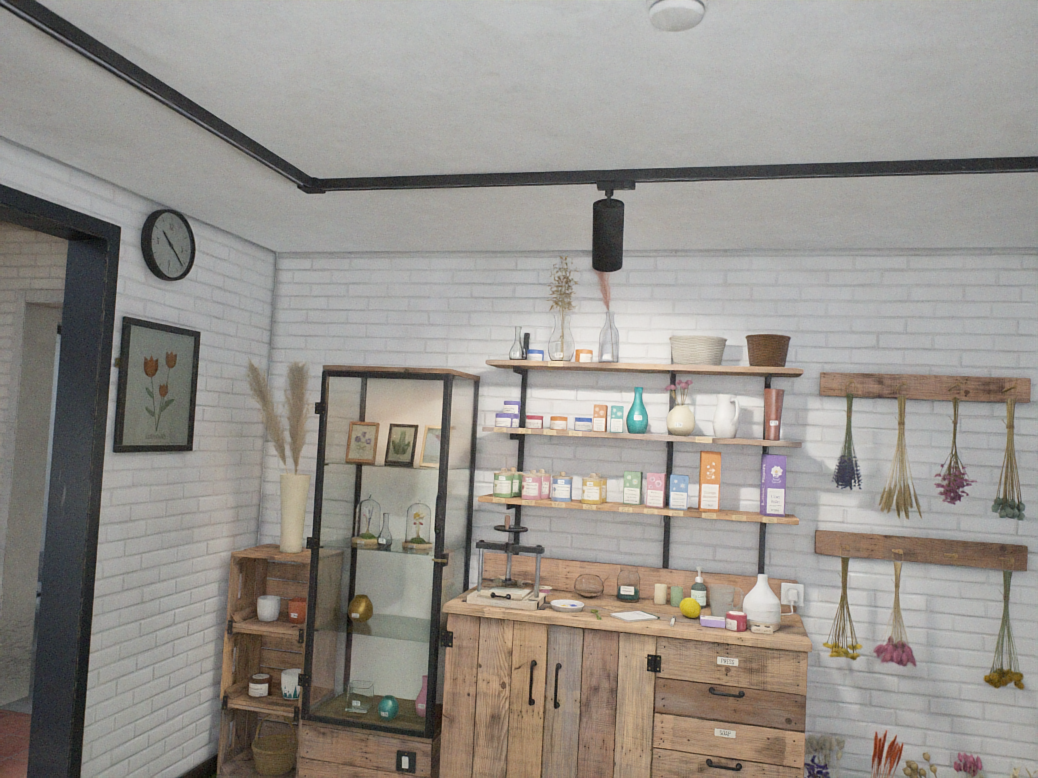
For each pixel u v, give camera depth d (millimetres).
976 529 3113
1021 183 2400
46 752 2776
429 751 3163
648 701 2887
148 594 3125
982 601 3096
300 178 2616
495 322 3637
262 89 1988
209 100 2075
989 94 1816
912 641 3145
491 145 2301
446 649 3081
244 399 3710
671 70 1775
